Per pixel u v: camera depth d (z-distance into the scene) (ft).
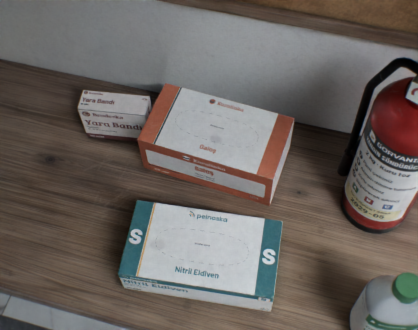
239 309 2.862
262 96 3.322
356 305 2.629
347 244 3.023
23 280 2.966
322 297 2.882
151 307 2.878
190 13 2.918
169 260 2.776
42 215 3.154
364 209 2.877
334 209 3.129
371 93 2.489
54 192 3.225
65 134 3.423
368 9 2.547
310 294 2.892
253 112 3.110
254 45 2.984
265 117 3.091
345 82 3.029
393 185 2.600
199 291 2.767
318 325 2.812
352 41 2.773
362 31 2.628
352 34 2.660
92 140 3.397
